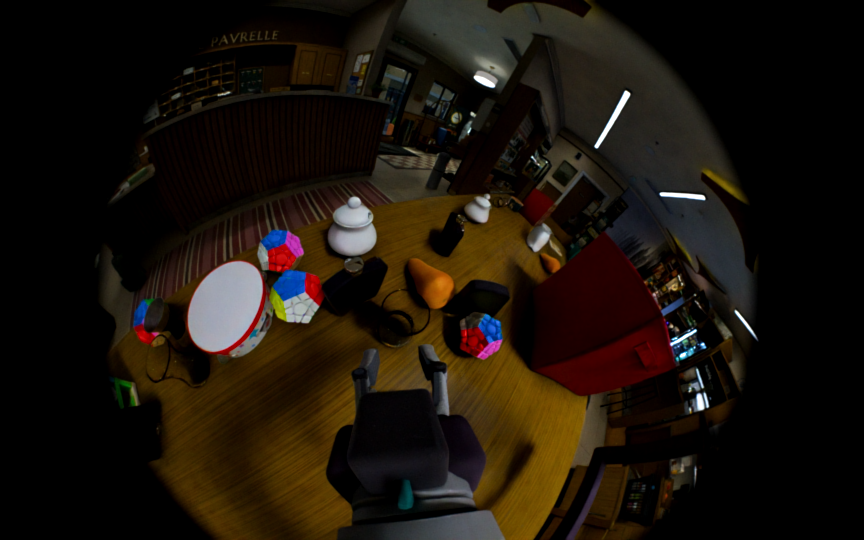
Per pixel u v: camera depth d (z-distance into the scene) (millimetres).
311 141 1106
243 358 143
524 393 272
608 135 1332
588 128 1699
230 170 672
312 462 113
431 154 4189
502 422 226
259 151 785
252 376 138
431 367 108
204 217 707
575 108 1404
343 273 190
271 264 190
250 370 141
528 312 412
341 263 294
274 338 181
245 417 104
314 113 879
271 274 225
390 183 2113
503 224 690
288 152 1022
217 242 750
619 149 1384
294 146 1019
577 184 3297
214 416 75
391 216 425
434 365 109
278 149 919
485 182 2246
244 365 139
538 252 687
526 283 487
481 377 266
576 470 596
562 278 356
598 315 208
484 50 1097
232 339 120
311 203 1372
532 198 838
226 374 117
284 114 692
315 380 178
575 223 1902
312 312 193
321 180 1618
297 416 141
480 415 225
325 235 315
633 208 2247
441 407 72
